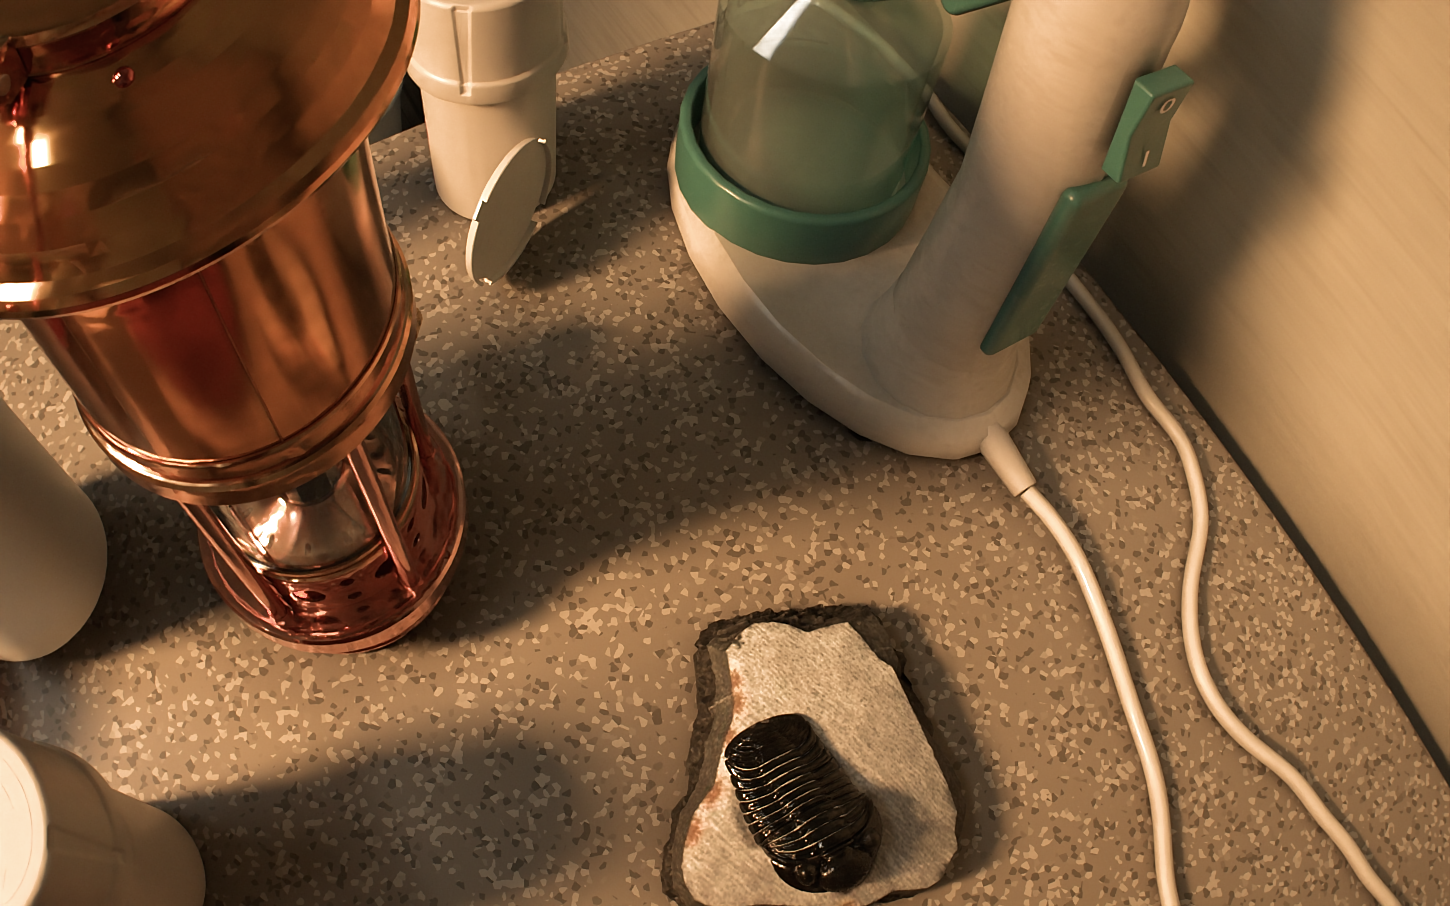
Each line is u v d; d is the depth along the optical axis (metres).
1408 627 0.340
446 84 0.312
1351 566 0.358
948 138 0.425
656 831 0.294
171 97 0.119
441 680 0.305
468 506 0.331
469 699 0.304
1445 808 0.319
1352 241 0.302
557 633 0.316
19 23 0.109
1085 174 0.250
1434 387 0.294
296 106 0.129
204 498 0.192
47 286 0.118
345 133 0.134
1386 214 0.286
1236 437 0.390
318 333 0.174
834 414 0.352
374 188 0.180
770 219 0.347
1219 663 0.336
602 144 0.402
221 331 0.154
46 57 0.111
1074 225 0.261
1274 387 0.361
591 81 0.416
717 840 0.272
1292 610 0.348
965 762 0.313
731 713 0.291
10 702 0.280
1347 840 0.306
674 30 0.653
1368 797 0.319
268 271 0.152
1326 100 0.287
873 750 0.290
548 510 0.333
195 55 0.121
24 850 0.173
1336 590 0.370
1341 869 0.307
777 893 0.268
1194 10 0.316
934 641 0.329
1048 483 0.359
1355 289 0.309
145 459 0.183
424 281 0.365
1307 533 0.374
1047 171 0.250
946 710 0.320
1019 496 0.355
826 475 0.350
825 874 0.261
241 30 0.125
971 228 0.280
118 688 0.288
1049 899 0.296
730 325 0.371
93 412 0.174
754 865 0.270
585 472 0.341
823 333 0.354
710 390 0.359
